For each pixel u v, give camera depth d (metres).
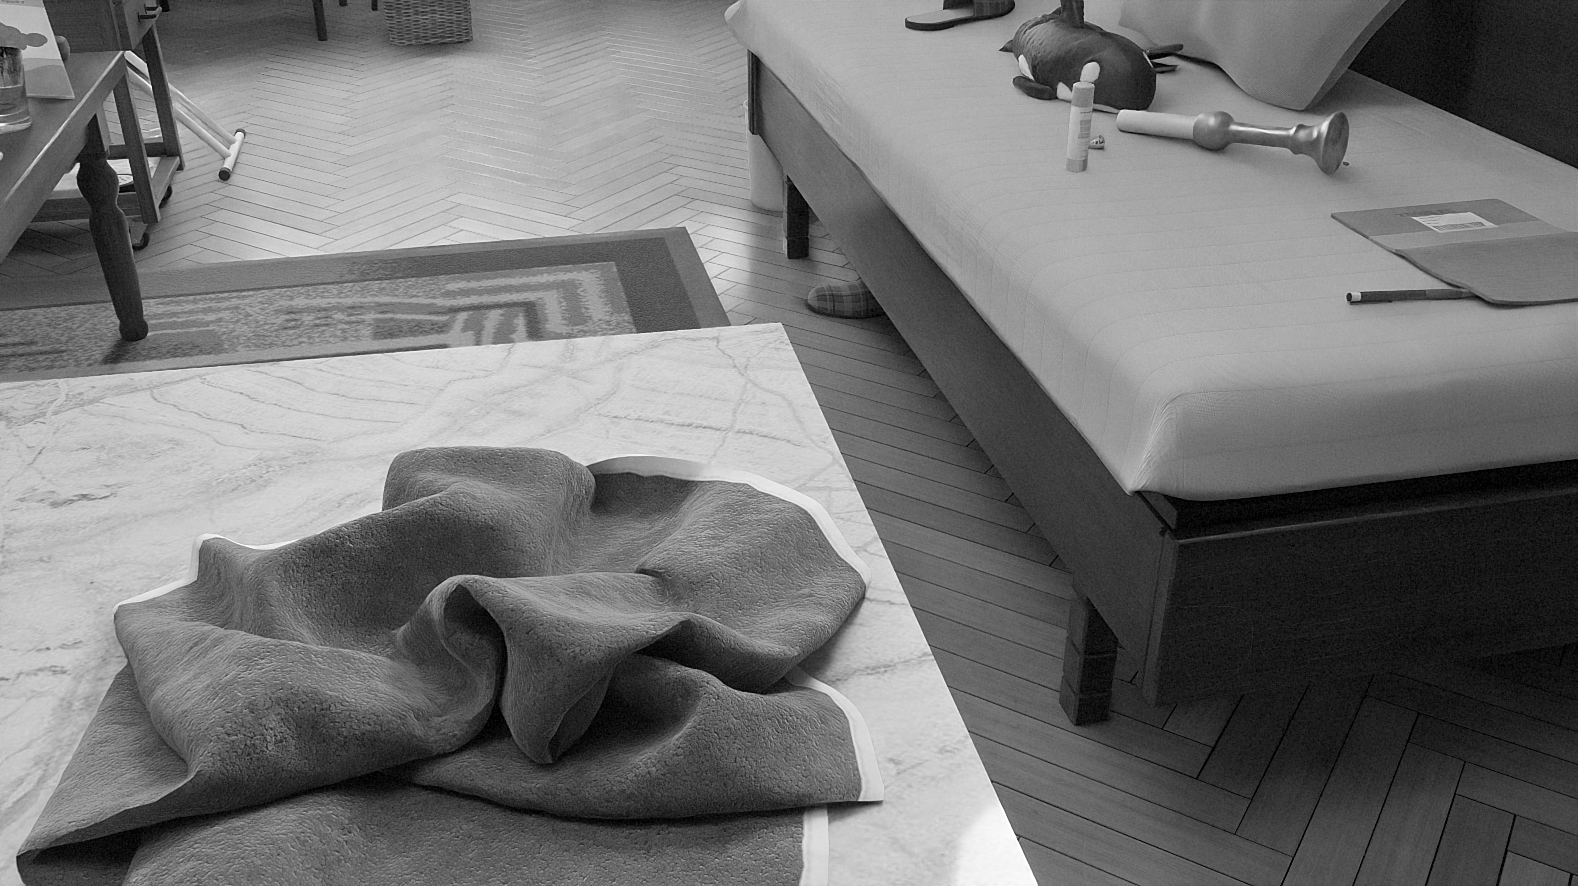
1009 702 1.650
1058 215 1.601
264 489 0.531
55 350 2.484
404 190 3.262
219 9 4.983
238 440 0.565
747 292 2.729
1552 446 1.302
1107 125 1.920
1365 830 1.469
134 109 2.784
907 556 1.921
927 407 2.306
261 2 5.083
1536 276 1.434
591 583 0.427
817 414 0.584
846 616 0.442
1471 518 1.310
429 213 3.125
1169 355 1.275
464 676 0.410
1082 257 1.490
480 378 0.614
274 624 0.414
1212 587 1.279
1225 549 1.261
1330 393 1.244
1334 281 1.433
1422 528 1.302
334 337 2.531
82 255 2.903
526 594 0.386
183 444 0.562
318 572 0.434
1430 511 1.295
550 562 0.463
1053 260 1.494
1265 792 1.518
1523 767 1.552
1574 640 1.419
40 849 0.347
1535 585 1.370
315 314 2.621
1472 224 1.568
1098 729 1.608
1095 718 1.611
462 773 0.380
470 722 0.388
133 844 0.363
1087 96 1.698
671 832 0.372
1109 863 1.428
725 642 0.392
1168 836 1.461
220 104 3.901
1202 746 1.583
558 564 0.475
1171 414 1.219
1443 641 1.378
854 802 0.385
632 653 0.384
